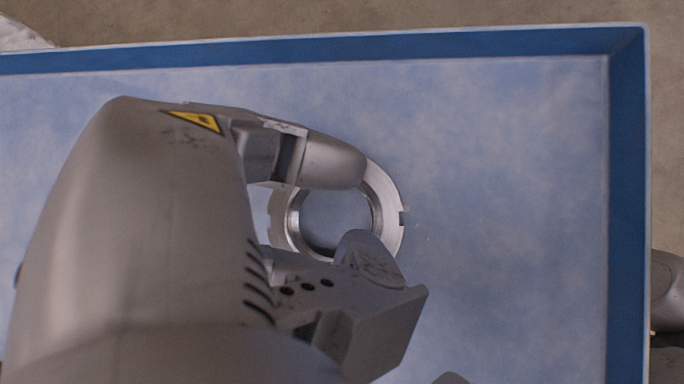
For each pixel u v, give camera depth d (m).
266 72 0.289
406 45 0.247
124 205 0.061
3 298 0.323
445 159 0.262
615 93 0.236
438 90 0.265
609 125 0.242
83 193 0.060
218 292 0.057
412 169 0.266
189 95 0.300
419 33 0.230
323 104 0.280
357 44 0.249
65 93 0.322
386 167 0.269
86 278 0.052
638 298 0.205
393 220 0.253
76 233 0.056
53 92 0.324
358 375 0.099
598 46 0.234
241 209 0.074
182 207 0.065
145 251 0.057
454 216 0.259
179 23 1.351
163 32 1.361
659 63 1.064
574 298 0.243
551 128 0.250
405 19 1.204
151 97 0.306
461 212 0.258
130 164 0.067
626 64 0.224
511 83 0.256
